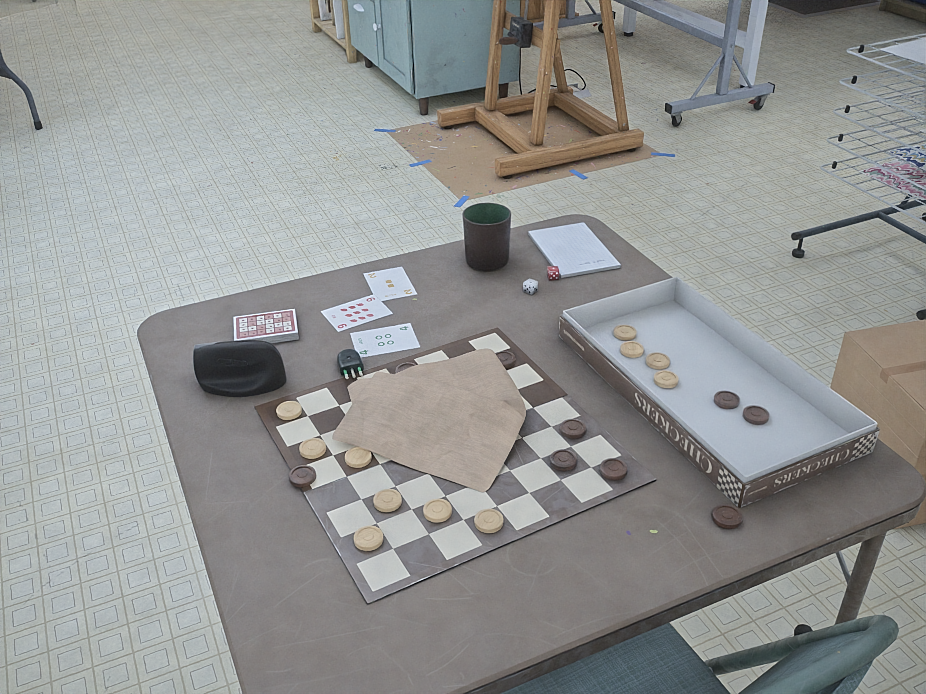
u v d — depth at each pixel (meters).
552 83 4.221
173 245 3.032
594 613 0.901
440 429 1.097
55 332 2.625
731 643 1.722
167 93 4.216
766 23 4.902
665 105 3.713
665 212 3.152
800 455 1.017
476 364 1.213
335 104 4.059
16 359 2.520
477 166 3.491
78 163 3.591
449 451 1.075
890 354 1.938
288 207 3.243
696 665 1.159
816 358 2.447
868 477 1.048
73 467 2.158
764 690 0.753
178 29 5.038
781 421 1.123
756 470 1.054
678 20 3.896
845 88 4.085
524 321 1.323
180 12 5.314
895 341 1.975
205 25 5.091
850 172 3.379
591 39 4.744
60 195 3.359
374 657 0.865
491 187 3.339
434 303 1.368
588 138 3.688
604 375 1.201
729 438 1.100
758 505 1.015
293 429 1.134
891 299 2.675
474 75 3.892
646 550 0.965
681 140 3.654
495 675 0.849
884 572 1.852
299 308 1.364
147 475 2.130
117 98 4.175
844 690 0.771
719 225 3.067
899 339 1.982
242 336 1.284
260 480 1.064
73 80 4.386
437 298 1.379
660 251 2.933
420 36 3.701
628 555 0.960
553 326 1.311
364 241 3.028
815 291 2.719
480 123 3.774
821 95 4.022
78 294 2.792
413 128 3.812
